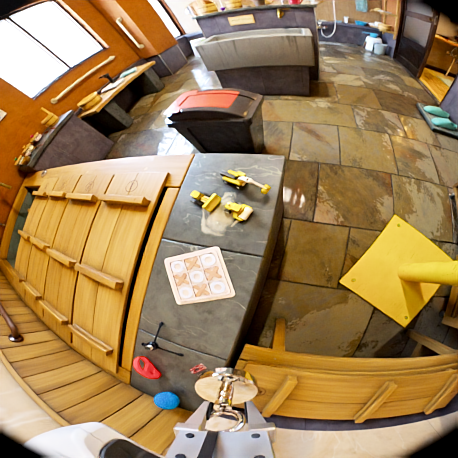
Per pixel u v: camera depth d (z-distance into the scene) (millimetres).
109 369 413
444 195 711
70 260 556
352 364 348
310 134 1055
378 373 297
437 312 560
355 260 801
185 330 416
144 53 1431
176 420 260
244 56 842
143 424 210
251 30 740
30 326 486
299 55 738
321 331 739
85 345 463
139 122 1599
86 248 564
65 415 137
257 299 767
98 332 463
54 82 871
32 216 783
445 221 681
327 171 961
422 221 733
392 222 779
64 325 511
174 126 798
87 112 1209
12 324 375
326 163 978
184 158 570
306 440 169
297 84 1062
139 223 525
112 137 1655
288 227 938
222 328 396
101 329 463
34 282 631
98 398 267
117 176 619
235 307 405
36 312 603
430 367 236
